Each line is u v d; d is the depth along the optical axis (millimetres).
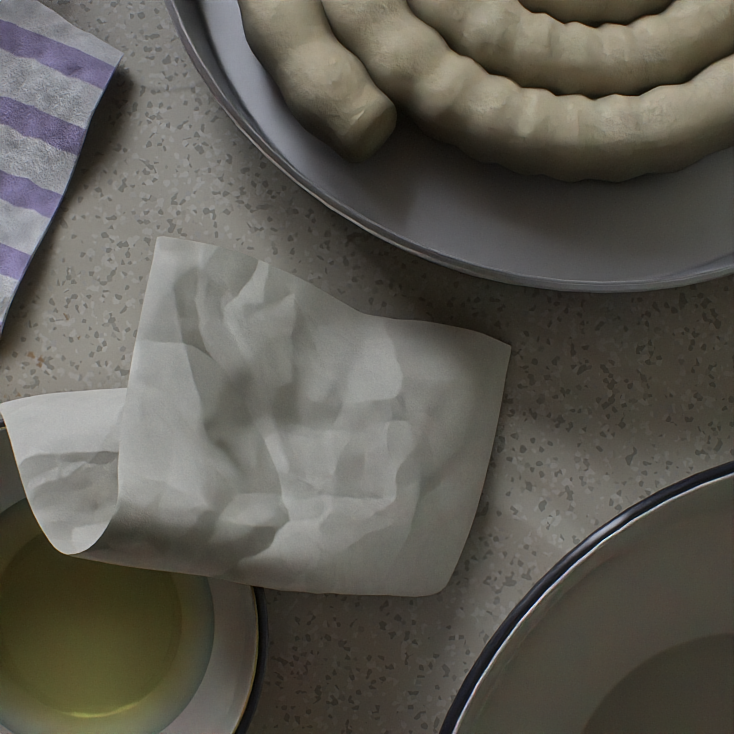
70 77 435
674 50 415
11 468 403
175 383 364
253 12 418
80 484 358
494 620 425
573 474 432
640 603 400
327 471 381
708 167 445
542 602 322
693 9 417
